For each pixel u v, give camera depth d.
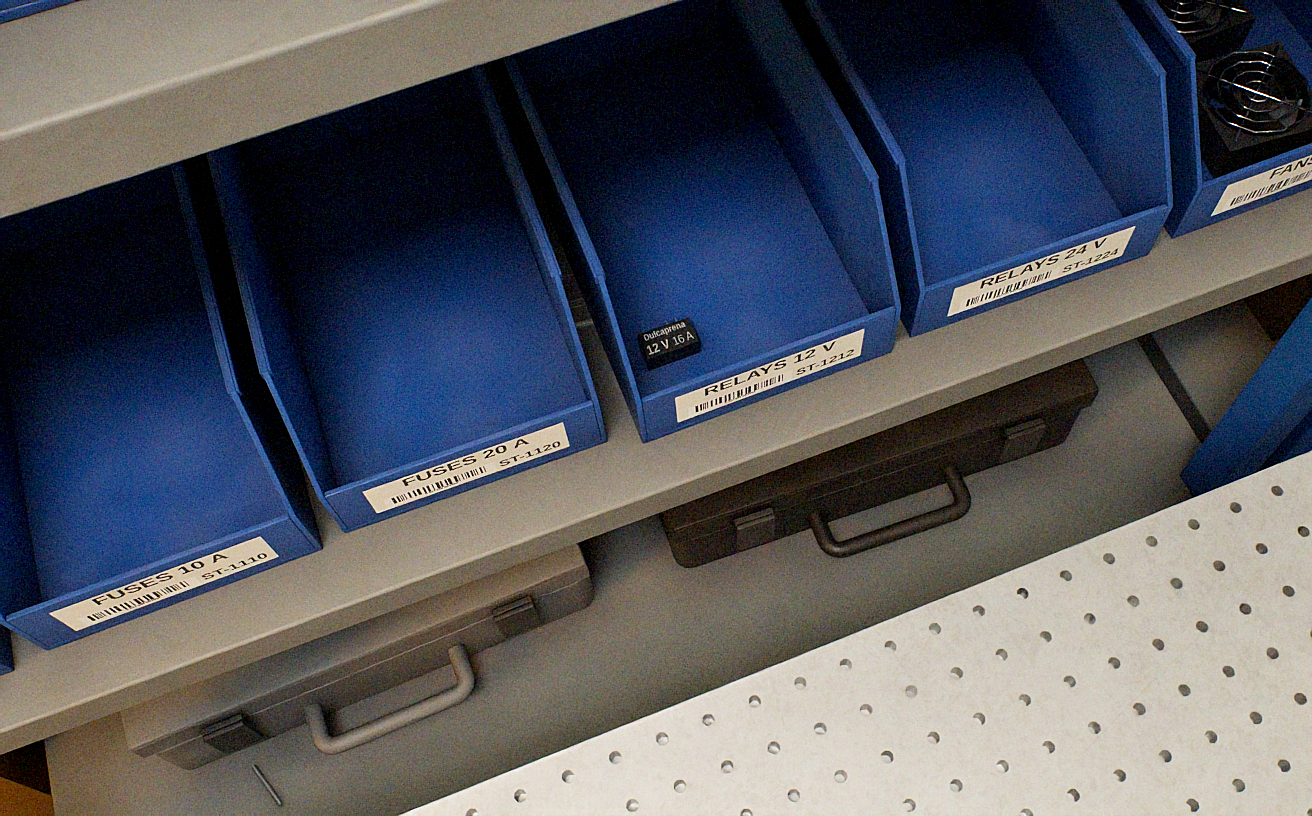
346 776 1.018
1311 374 0.867
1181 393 1.159
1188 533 0.680
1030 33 0.729
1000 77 0.743
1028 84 0.739
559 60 0.742
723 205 0.713
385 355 0.683
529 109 0.628
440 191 0.728
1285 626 0.656
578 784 0.640
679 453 0.653
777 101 0.704
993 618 0.666
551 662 1.050
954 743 0.639
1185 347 1.169
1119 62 0.648
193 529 0.644
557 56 0.739
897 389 0.662
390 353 0.683
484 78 0.638
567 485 0.648
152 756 1.034
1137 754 0.632
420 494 0.634
